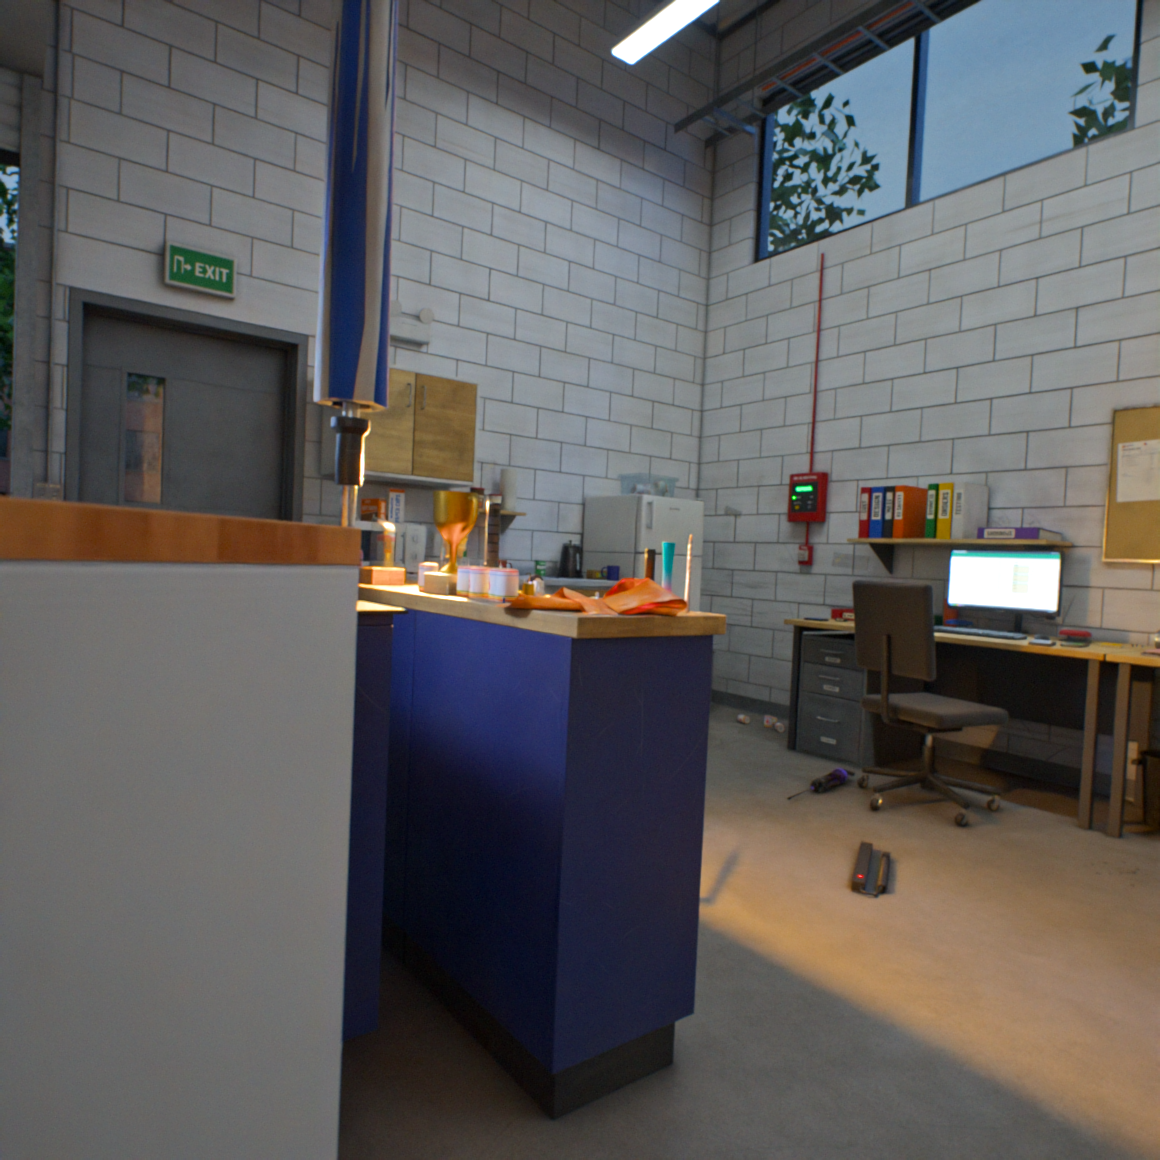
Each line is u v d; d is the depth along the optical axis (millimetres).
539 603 1501
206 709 498
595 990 1471
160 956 476
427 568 1989
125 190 3718
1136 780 3651
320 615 592
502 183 4917
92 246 3652
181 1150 498
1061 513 4009
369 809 1344
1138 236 3761
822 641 4316
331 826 618
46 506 397
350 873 1330
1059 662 3931
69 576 410
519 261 5019
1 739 383
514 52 4919
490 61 4823
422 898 1853
